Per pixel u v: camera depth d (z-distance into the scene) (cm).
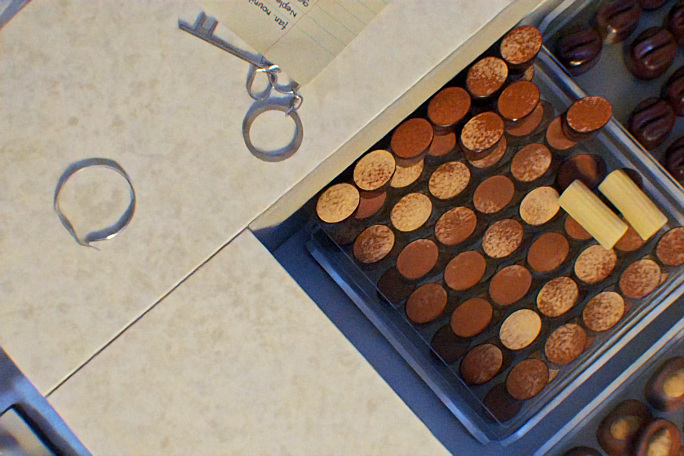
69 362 71.6
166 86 75.1
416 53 75.5
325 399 71.2
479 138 81.4
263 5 76.1
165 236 73.2
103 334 72.0
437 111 81.8
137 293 72.5
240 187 73.8
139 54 75.5
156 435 70.8
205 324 72.1
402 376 86.0
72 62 75.4
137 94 75.0
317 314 72.2
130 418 71.0
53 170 74.0
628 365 86.1
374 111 74.7
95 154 74.2
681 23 89.1
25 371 71.5
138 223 73.3
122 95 75.0
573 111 81.8
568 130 82.2
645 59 88.4
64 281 72.6
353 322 86.8
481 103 83.4
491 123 81.6
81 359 71.7
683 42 89.9
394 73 75.2
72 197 73.7
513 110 81.8
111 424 70.9
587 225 81.9
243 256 72.9
